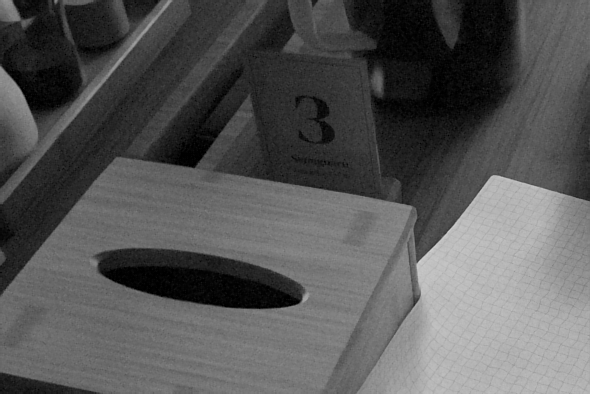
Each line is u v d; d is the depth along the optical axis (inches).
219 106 45.02
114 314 17.09
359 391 17.66
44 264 17.87
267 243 18.19
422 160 24.87
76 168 24.73
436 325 21.07
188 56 27.78
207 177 19.37
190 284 21.13
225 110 44.82
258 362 16.40
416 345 20.12
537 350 20.89
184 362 16.41
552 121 25.85
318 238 18.27
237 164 24.81
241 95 45.46
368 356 17.87
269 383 16.12
